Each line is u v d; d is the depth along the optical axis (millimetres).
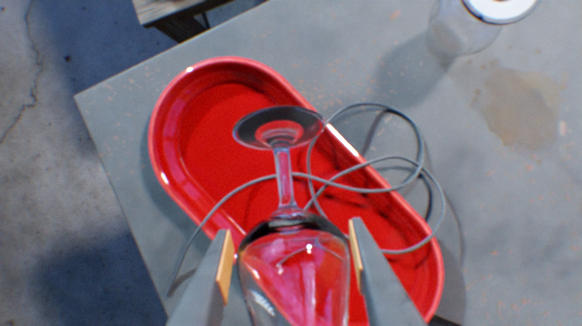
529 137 341
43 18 999
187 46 369
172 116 360
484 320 351
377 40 351
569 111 336
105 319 1016
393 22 349
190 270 378
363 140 356
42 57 1004
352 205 354
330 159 354
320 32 356
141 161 379
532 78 338
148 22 518
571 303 343
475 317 352
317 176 356
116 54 983
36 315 1036
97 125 382
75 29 992
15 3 1006
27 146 1019
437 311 355
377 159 330
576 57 334
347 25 353
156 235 380
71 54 996
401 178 354
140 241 382
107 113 381
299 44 358
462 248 350
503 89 341
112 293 1011
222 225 359
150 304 1001
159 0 514
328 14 354
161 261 381
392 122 352
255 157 362
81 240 1014
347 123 357
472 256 350
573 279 342
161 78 373
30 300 1036
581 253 340
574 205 339
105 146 382
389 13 349
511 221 345
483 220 348
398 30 348
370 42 351
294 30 358
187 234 377
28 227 1028
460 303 353
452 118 347
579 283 341
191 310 133
